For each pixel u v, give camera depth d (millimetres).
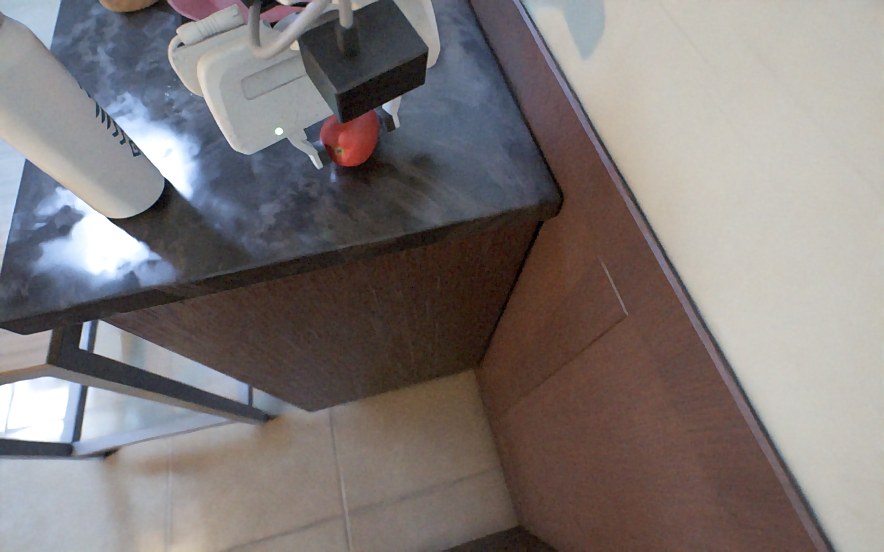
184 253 367
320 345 636
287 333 558
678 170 258
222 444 1140
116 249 367
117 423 1158
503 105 456
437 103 455
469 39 504
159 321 435
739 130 211
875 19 148
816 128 175
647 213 297
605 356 397
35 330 360
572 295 434
